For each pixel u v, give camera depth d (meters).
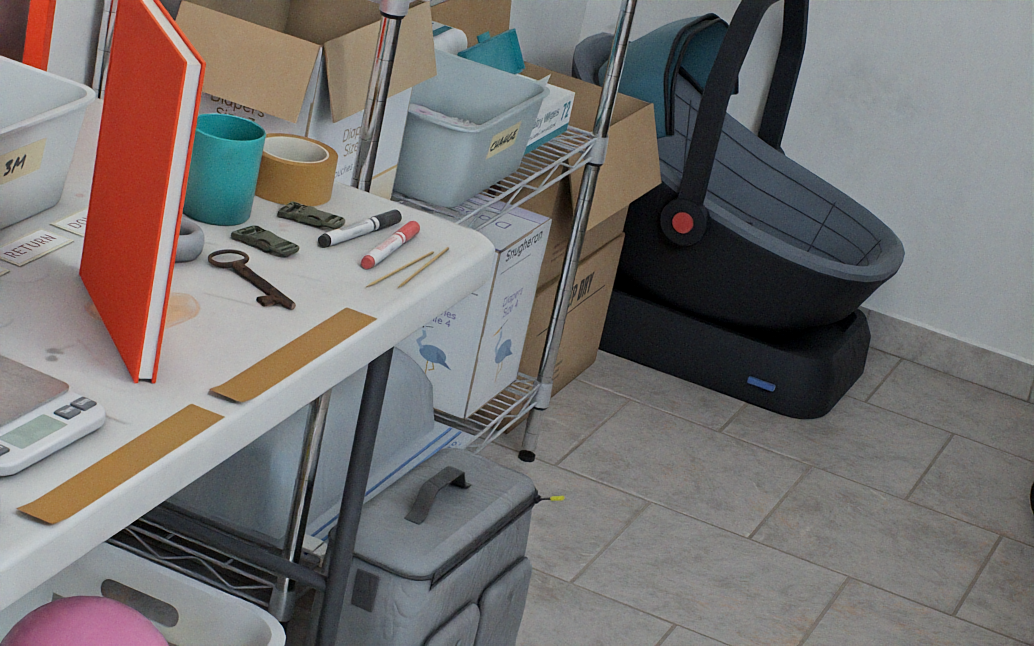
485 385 3.739
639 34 4.696
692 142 4.167
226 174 2.584
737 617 3.601
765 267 4.220
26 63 2.631
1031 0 4.373
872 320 4.665
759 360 4.297
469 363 3.668
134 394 2.203
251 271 2.488
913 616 3.713
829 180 4.627
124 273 2.263
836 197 4.519
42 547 1.933
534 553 3.658
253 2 3.159
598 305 4.258
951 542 3.974
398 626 3.001
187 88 2.118
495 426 3.738
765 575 3.740
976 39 4.434
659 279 4.331
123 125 2.279
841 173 4.614
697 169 4.178
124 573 2.891
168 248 2.179
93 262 2.369
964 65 4.457
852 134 4.582
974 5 4.417
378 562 2.989
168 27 2.192
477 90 3.520
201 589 2.857
